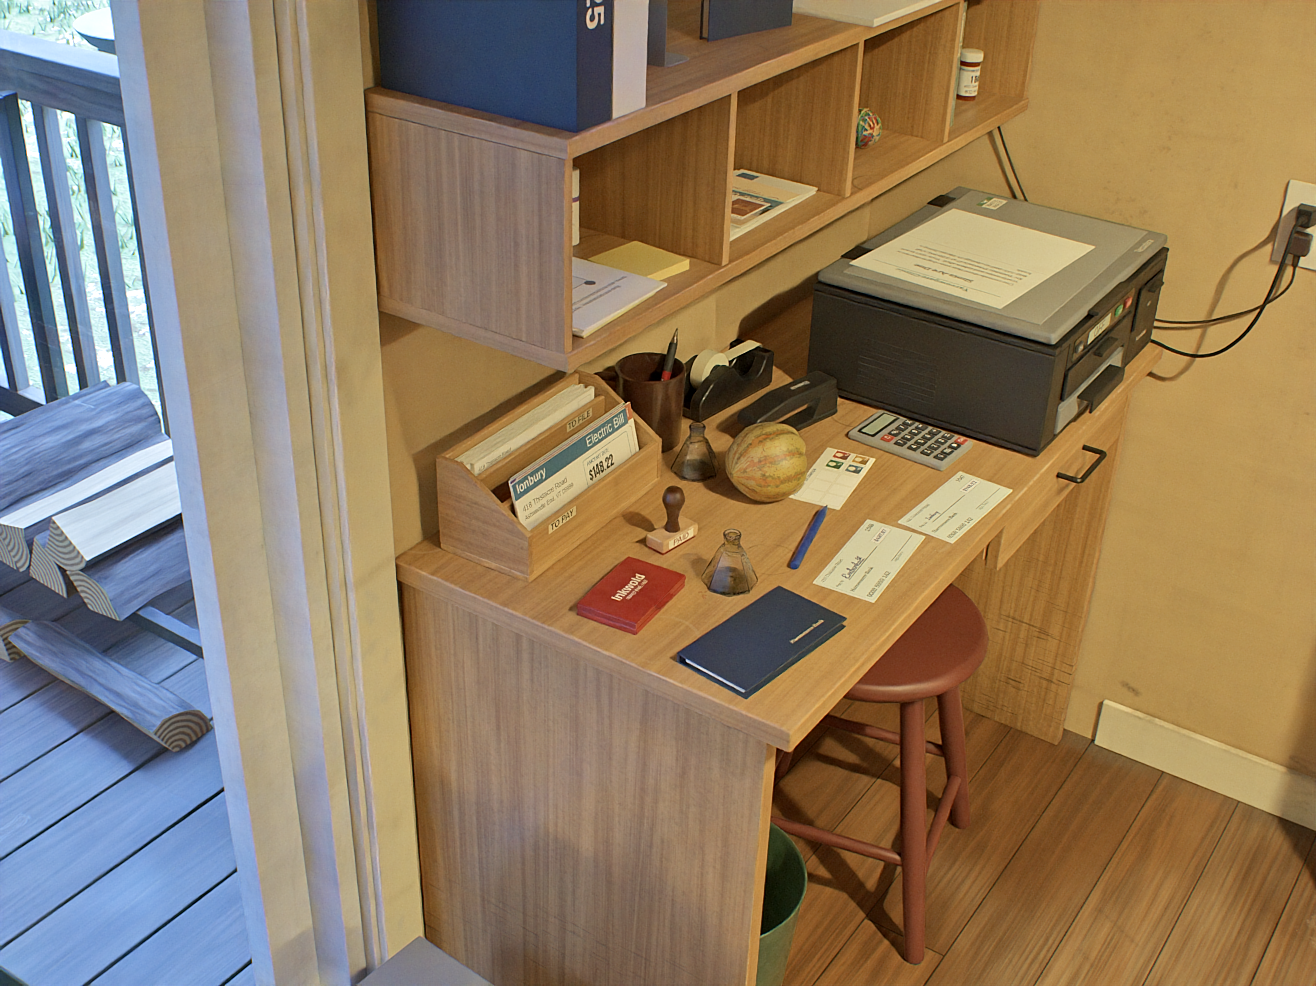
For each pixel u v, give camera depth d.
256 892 1.770
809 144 1.777
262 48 1.312
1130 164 2.151
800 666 1.512
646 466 1.775
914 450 1.877
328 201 1.396
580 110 1.299
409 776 1.796
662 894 1.648
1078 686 2.564
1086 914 2.239
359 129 1.400
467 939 1.906
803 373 2.085
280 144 1.364
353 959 1.868
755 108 1.798
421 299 1.467
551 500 1.658
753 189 1.766
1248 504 2.259
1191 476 2.293
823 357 2.006
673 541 1.681
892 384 1.963
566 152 1.294
